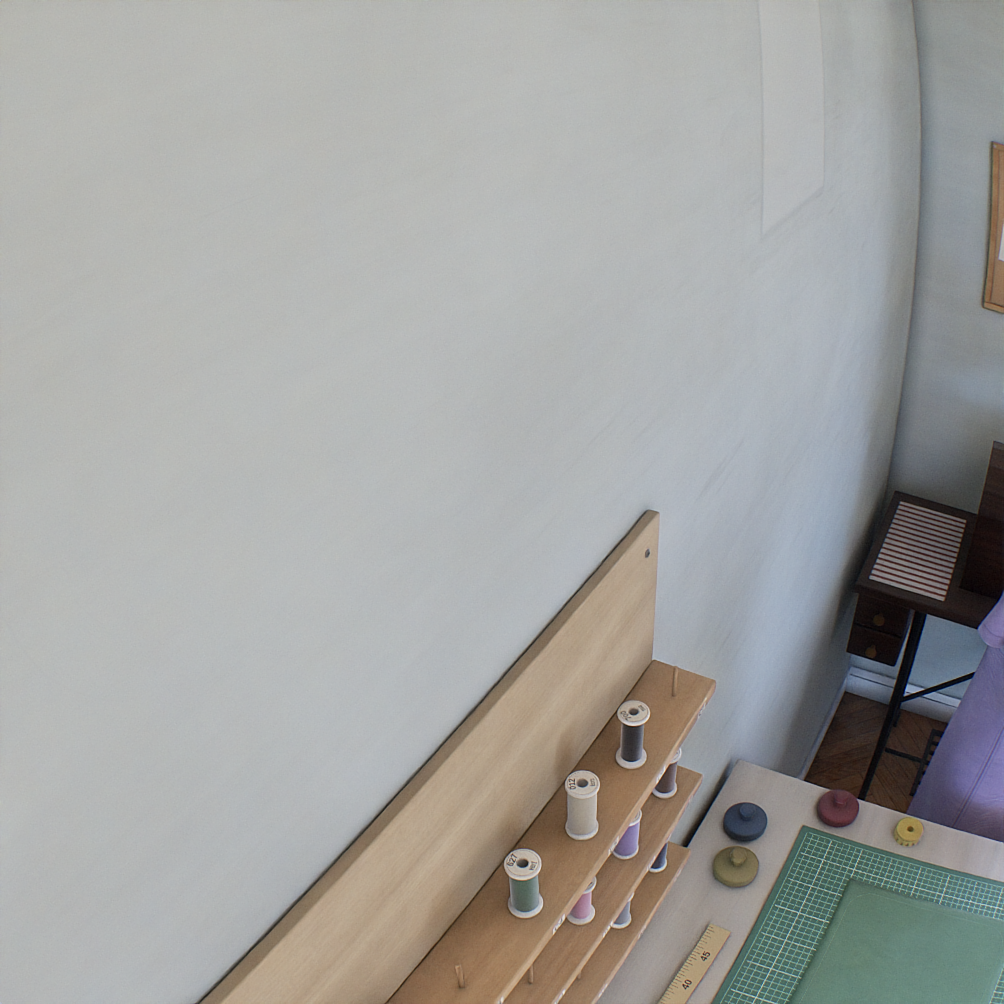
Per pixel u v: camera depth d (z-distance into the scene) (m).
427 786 0.541
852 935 1.089
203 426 0.340
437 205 0.423
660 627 0.880
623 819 0.698
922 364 2.060
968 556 1.827
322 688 0.448
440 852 0.581
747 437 0.970
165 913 0.383
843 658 2.432
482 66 0.418
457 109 0.413
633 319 0.643
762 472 1.064
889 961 1.040
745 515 1.046
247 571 0.382
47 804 0.312
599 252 0.573
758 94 0.760
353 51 0.343
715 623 1.058
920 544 2.016
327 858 0.491
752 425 0.976
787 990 1.036
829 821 1.250
